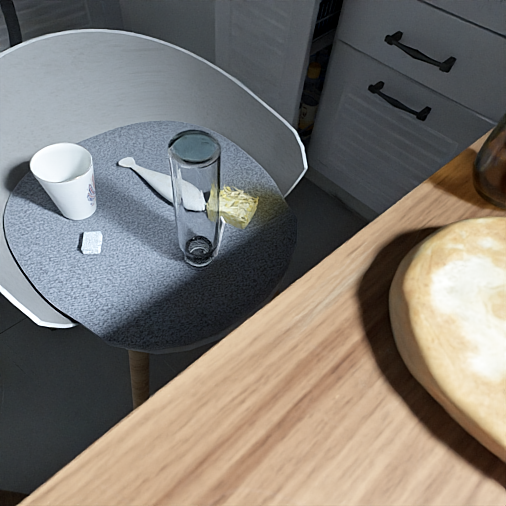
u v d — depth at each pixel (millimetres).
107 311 623
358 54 1065
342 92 1155
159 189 740
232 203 724
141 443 300
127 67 824
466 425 295
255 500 284
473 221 379
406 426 316
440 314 324
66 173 705
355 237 415
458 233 368
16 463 964
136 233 706
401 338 334
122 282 652
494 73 879
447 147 1030
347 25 1047
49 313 614
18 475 951
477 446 312
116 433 302
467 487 297
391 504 288
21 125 760
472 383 296
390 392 330
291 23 1023
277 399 321
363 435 311
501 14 823
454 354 307
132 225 715
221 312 634
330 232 1383
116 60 811
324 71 1430
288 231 728
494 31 851
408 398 328
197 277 664
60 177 704
